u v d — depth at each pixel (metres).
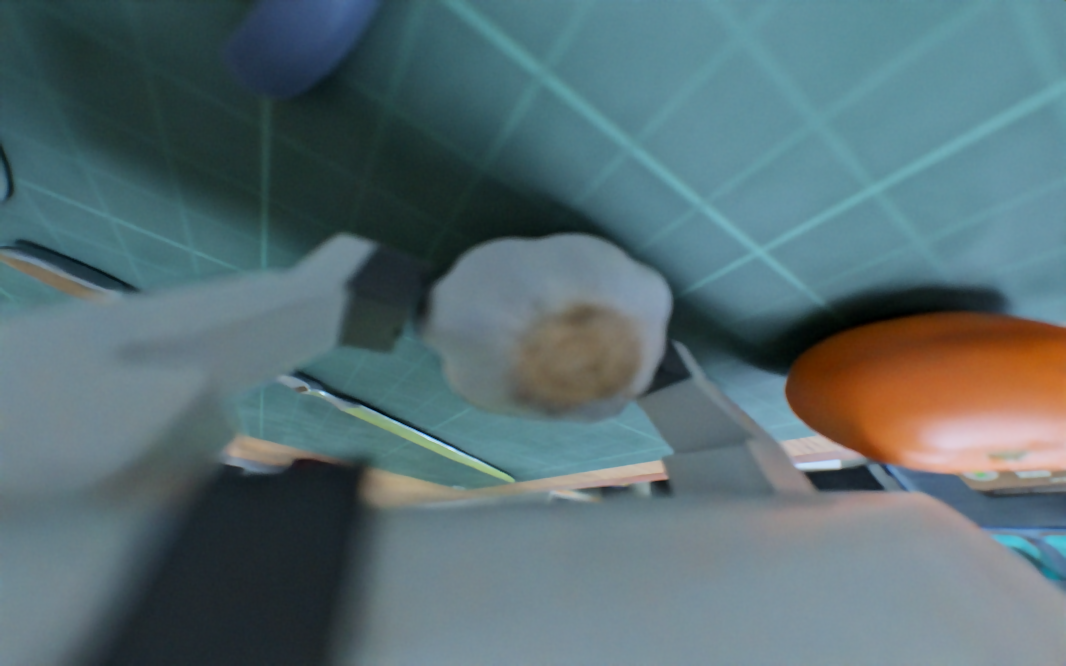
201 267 0.094
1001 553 0.056
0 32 0.052
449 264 0.079
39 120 0.063
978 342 0.054
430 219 0.069
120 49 0.051
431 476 0.302
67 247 0.095
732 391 0.108
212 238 0.083
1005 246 0.057
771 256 0.065
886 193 0.053
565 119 0.051
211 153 0.064
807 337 0.082
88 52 0.052
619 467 0.205
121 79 0.055
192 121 0.059
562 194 0.061
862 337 0.066
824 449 0.141
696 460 0.061
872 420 0.061
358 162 0.061
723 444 0.059
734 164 0.052
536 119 0.051
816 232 0.060
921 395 0.056
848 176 0.051
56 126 0.064
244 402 0.195
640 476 0.217
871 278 0.066
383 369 0.132
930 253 0.060
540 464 0.215
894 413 0.058
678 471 0.063
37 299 0.124
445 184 0.062
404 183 0.063
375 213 0.070
